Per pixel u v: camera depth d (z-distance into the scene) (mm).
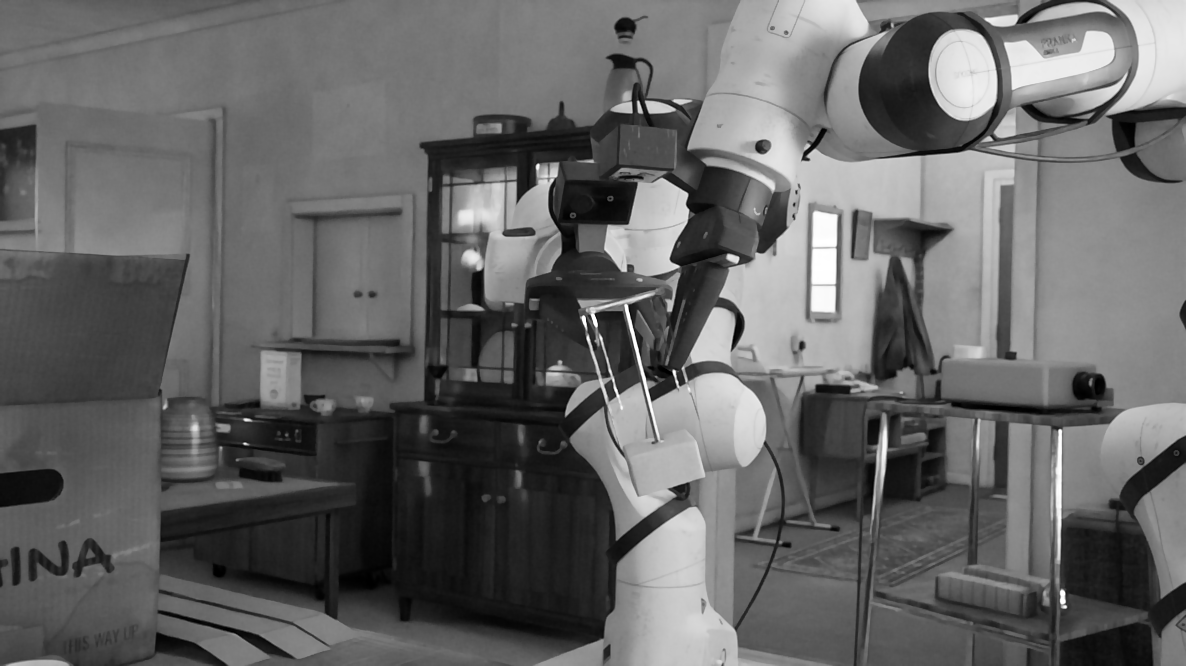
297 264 5198
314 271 5291
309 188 5118
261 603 1383
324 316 5251
